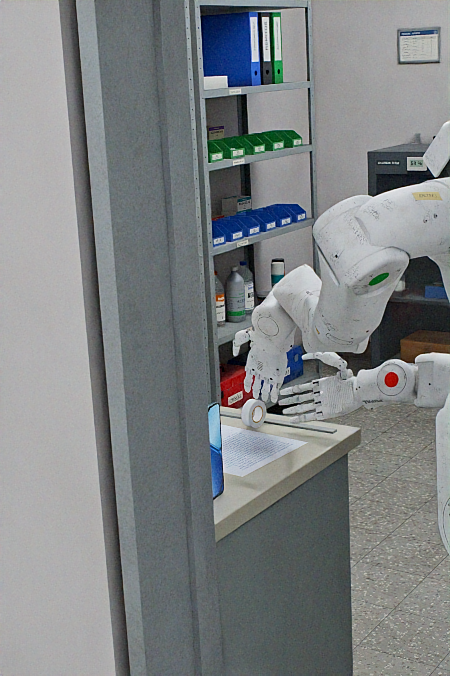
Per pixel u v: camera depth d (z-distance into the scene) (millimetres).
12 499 1603
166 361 1501
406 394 2013
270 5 4881
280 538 1994
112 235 1380
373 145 5953
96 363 1466
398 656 3180
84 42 1332
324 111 6068
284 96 5859
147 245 1441
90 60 1334
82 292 1430
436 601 3485
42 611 1625
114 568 1542
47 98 1386
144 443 1478
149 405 1479
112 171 1368
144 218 1430
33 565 1611
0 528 1633
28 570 1620
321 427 2205
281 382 2139
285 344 2043
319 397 2148
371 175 5493
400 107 5815
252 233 4982
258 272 5811
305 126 6074
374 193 5507
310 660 2142
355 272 1390
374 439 4972
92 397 1466
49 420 1521
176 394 1529
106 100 1345
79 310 1441
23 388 1535
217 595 1669
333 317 1511
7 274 1499
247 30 4830
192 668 1630
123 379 1427
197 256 1539
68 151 1387
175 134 1449
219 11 5124
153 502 1508
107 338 1425
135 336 1439
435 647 3217
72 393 1484
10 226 1475
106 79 1341
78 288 1433
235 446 2137
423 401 1993
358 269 1388
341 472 2175
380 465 4656
